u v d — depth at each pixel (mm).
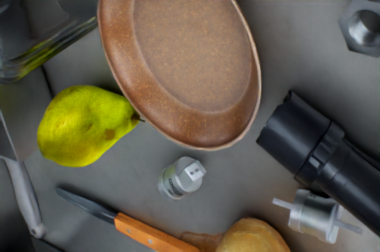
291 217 405
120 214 599
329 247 438
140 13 430
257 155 436
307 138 350
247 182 458
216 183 483
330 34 346
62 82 548
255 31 379
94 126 467
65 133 463
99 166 584
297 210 402
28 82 526
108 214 609
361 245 417
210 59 410
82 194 635
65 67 532
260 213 468
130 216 596
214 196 493
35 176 682
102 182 596
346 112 367
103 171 584
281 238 447
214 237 522
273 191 445
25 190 598
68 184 643
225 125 423
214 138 428
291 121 352
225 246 449
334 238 401
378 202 347
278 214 455
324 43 352
